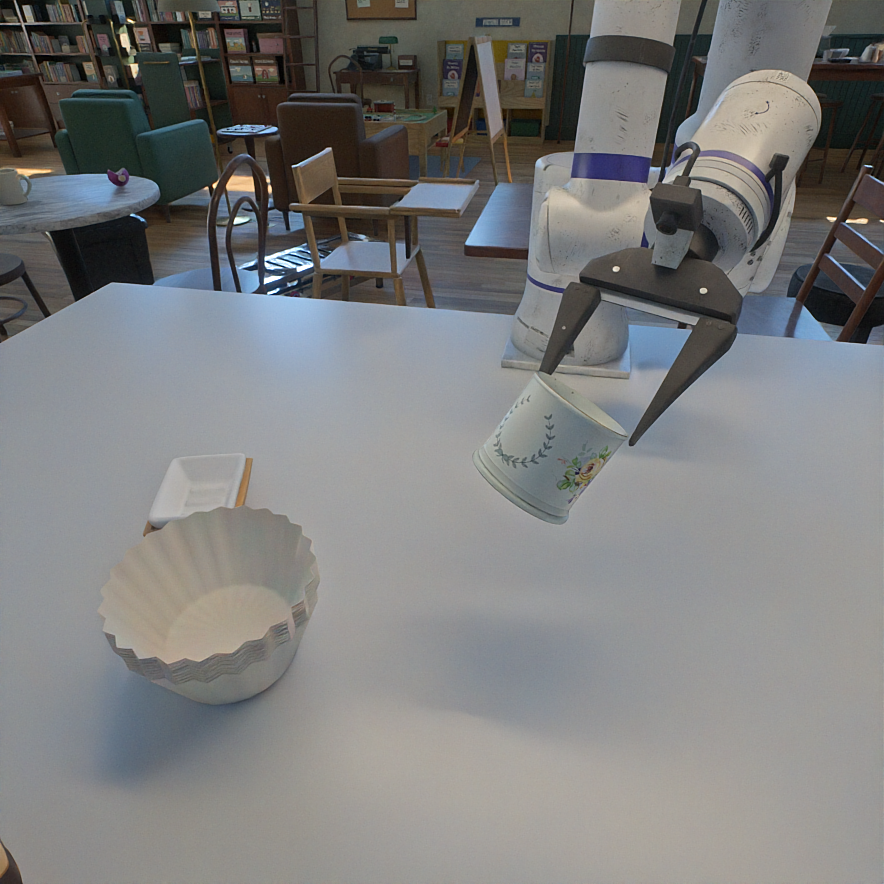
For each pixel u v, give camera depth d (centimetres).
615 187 66.4
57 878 41.5
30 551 66.8
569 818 44.3
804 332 186.2
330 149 213.1
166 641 53.8
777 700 51.7
